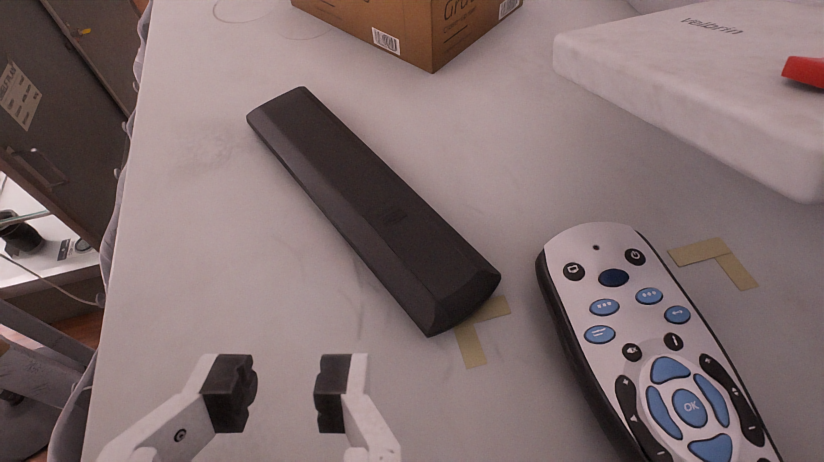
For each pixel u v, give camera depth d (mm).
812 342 202
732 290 219
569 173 269
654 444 158
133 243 262
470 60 340
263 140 288
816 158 119
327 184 248
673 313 185
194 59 368
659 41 198
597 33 222
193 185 285
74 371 391
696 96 153
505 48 346
